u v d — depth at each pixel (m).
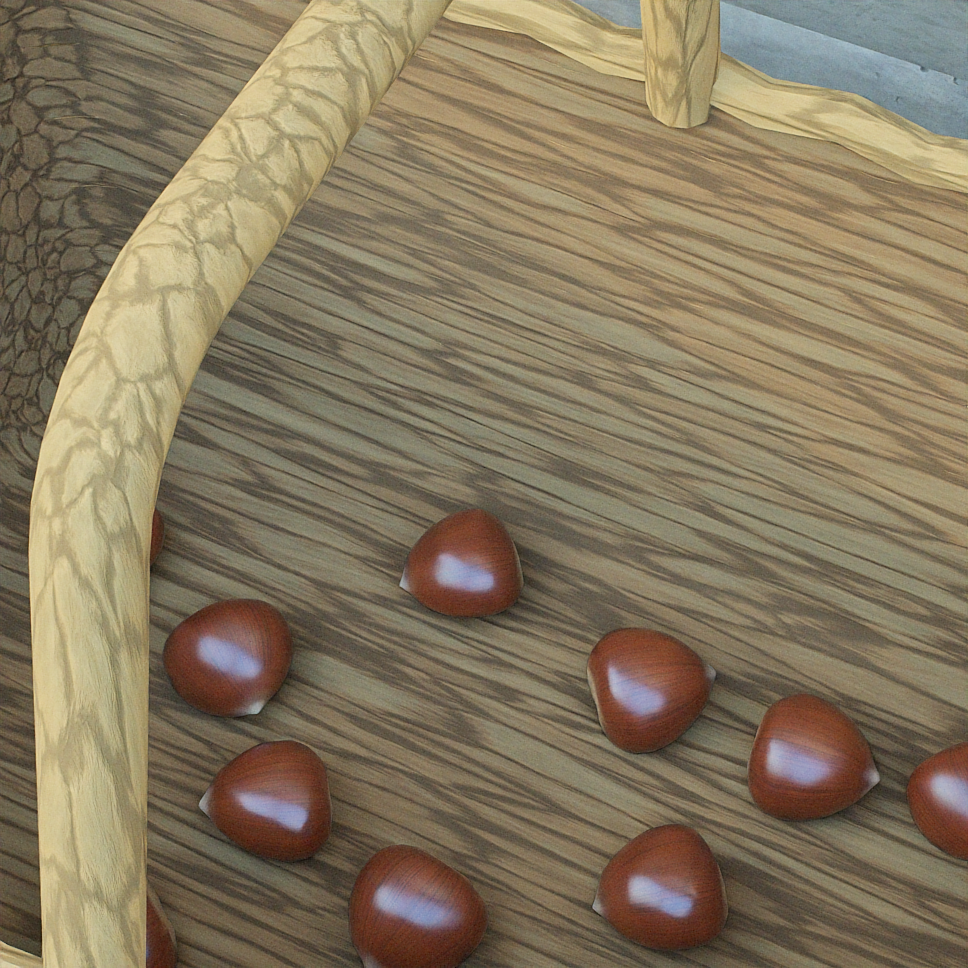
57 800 0.361
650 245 0.563
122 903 0.378
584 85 0.544
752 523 0.604
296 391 0.648
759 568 0.612
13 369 0.638
